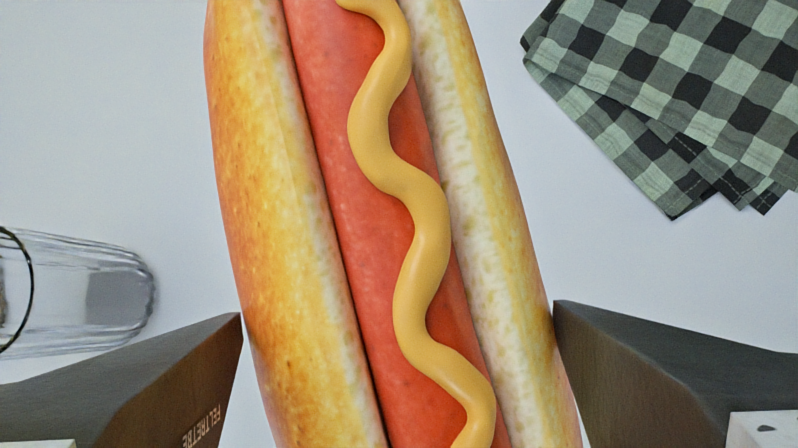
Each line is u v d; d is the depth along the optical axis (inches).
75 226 16.34
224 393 4.19
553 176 13.62
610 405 3.54
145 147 16.15
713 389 2.60
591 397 3.88
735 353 3.10
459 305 4.25
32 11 17.58
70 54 17.08
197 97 15.97
